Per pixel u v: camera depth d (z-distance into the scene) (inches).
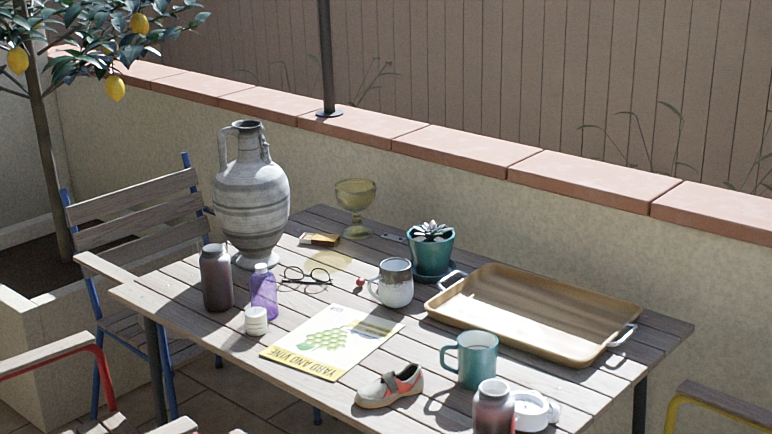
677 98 185.46
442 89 227.45
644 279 84.29
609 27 190.91
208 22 284.18
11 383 117.01
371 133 102.81
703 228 78.09
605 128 199.19
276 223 88.24
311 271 87.42
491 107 218.69
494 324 78.78
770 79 171.67
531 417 63.59
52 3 273.48
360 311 82.14
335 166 109.04
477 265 90.38
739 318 78.92
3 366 79.93
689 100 183.83
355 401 68.03
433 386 70.37
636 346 75.02
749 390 80.43
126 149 141.48
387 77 239.07
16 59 100.51
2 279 121.27
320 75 256.54
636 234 83.38
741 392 81.03
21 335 109.37
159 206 110.82
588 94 199.35
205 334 79.06
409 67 232.70
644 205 81.33
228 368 127.43
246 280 88.79
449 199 97.99
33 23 98.90
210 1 280.22
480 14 212.44
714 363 81.99
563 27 198.43
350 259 92.60
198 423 115.34
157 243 110.76
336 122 107.38
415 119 236.88
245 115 118.06
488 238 95.89
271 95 120.19
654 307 84.49
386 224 106.06
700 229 78.34
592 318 79.24
